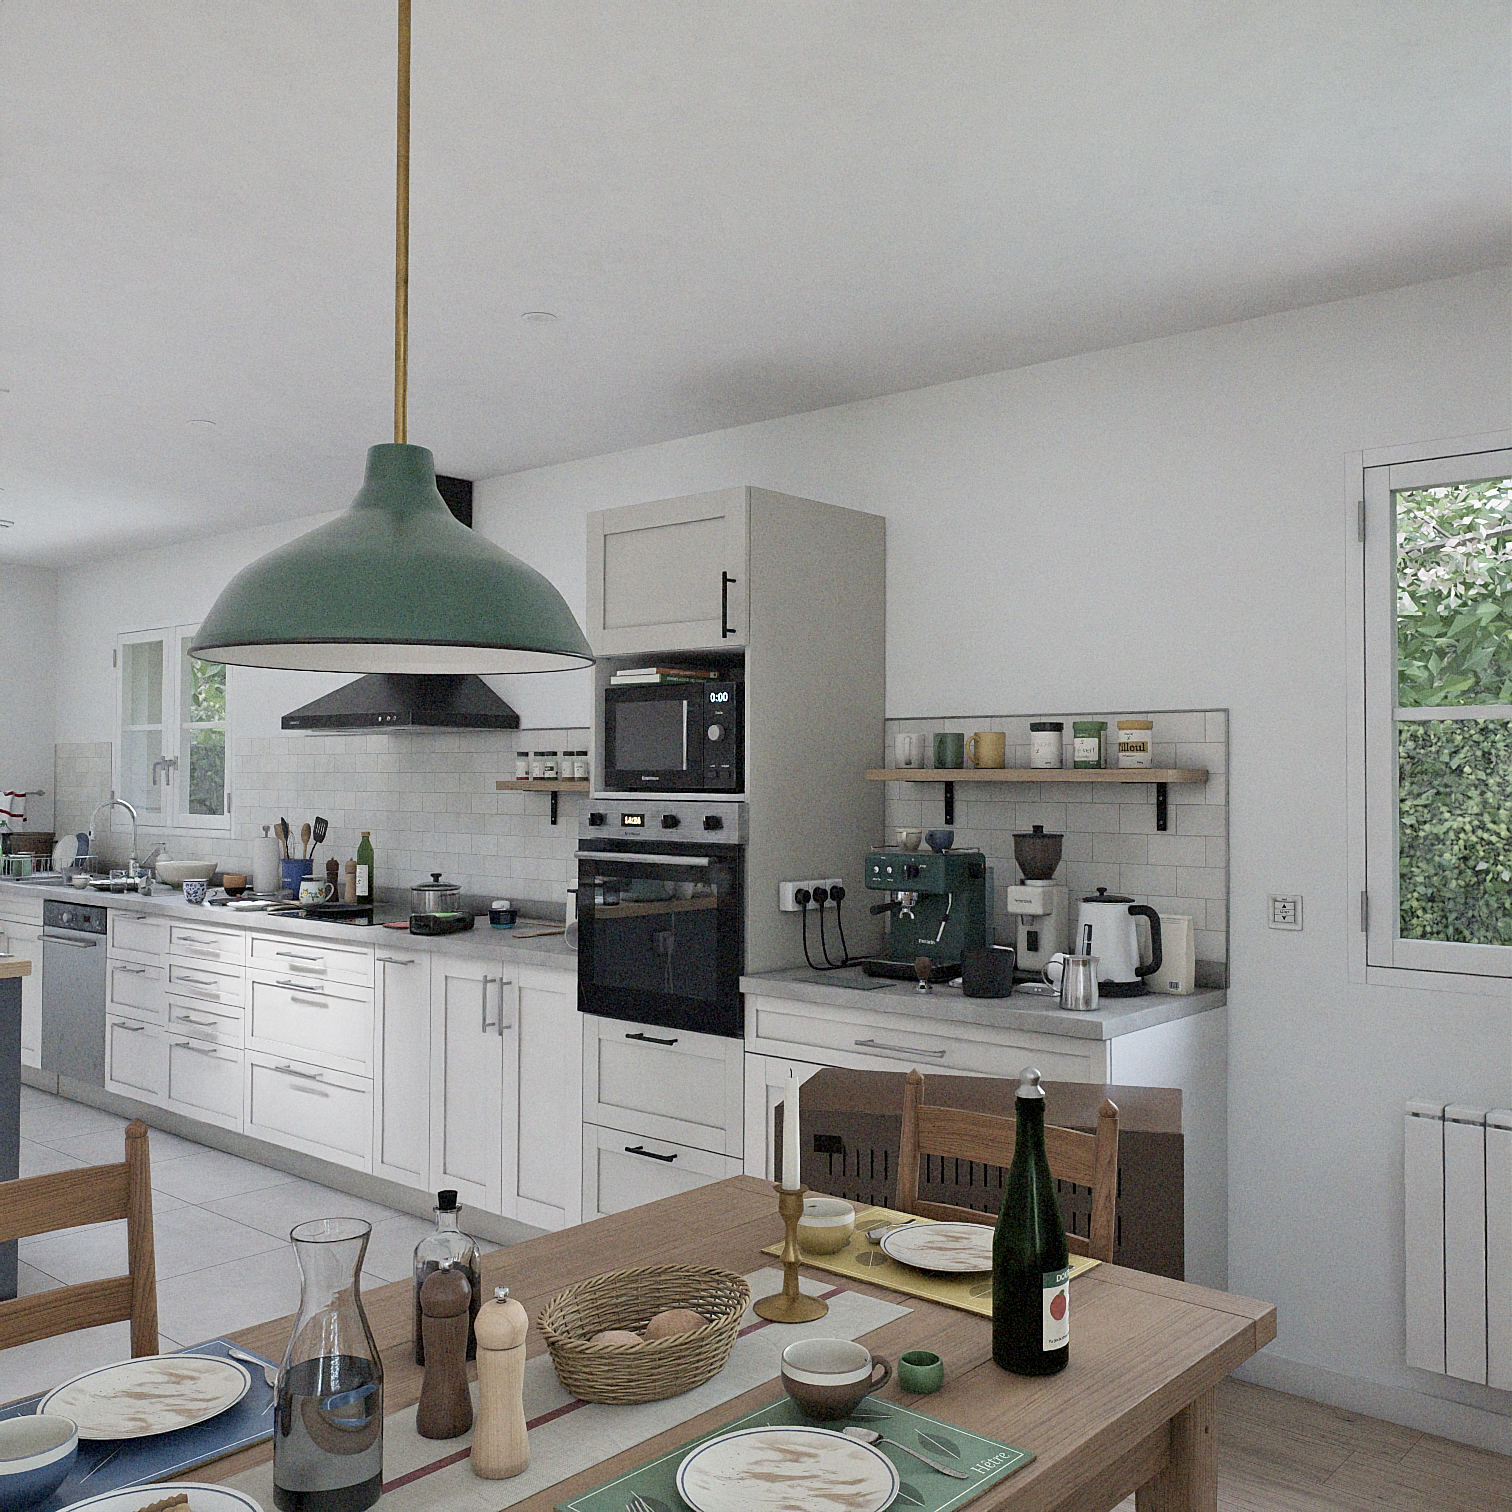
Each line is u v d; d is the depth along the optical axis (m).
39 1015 6.312
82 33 2.123
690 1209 2.201
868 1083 2.796
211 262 3.072
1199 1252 3.294
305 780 6.044
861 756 4.011
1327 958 3.281
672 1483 1.339
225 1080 5.279
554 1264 1.952
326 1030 4.857
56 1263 4.160
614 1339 1.561
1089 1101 2.647
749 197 2.718
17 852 7.238
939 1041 3.251
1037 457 3.798
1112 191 2.685
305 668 1.499
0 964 3.812
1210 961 3.453
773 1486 1.322
